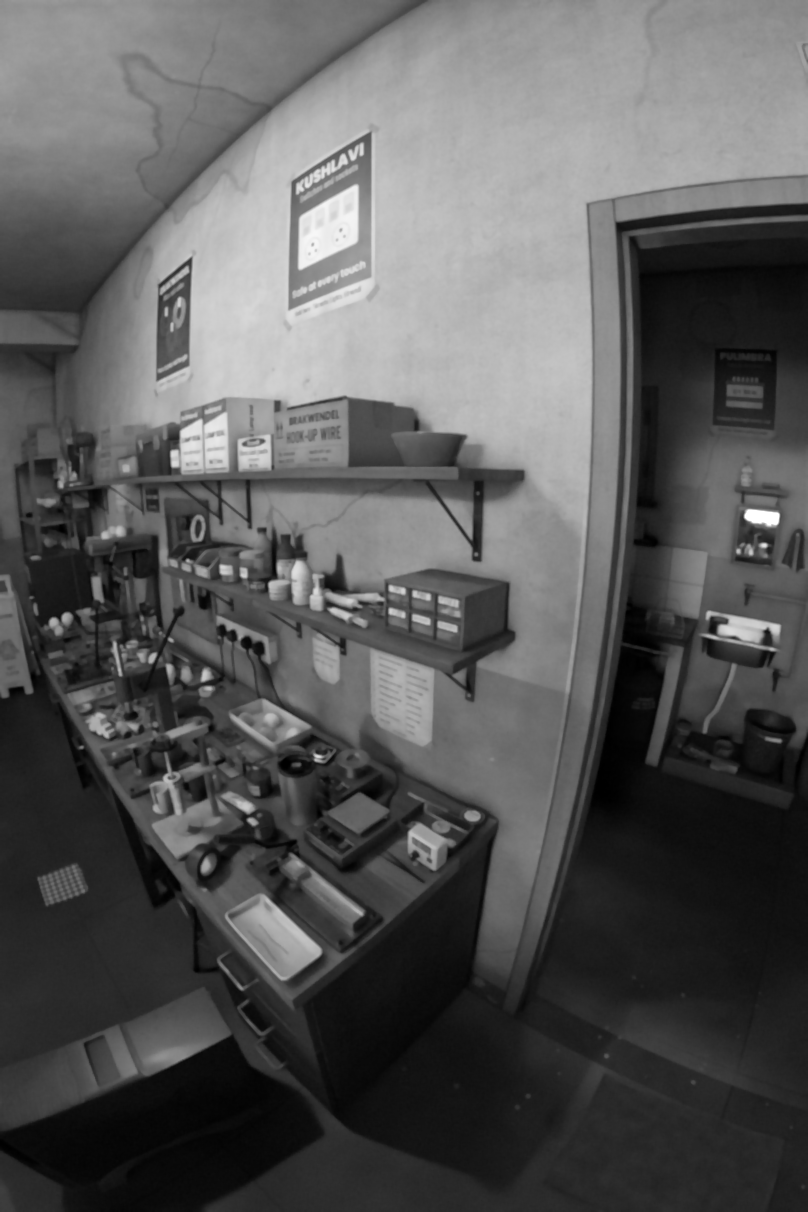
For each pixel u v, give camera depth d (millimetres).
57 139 1008
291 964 671
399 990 883
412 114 814
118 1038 689
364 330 1052
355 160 949
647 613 2643
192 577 1419
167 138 1167
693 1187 531
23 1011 976
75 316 2709
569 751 909
